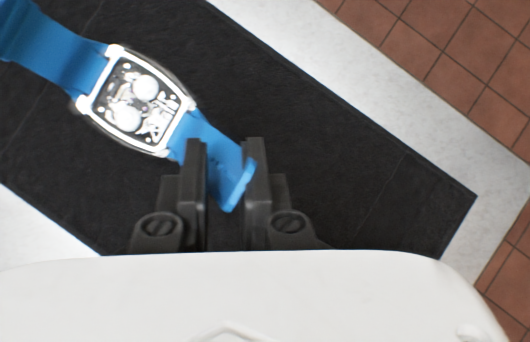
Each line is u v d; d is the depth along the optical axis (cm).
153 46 45.6
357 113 45.7
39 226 45.0
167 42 45.6
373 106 46.1
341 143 45.5
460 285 9.2
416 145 46.0
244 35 45.8
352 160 45.5
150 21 45.7
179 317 8.1
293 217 13.4
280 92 45.6
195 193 13.5
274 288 8.8
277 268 9.2
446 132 46.1
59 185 44.9
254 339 7.9
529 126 137.7
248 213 13.6
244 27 45.8
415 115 46.2
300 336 7.9
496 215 45.9
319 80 46.1
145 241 12.1
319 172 45.4
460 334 8.5
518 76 138.3
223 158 18.0
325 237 45.1
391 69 46.3
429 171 45.6
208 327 7.9
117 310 8.2
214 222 45.0
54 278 8.8
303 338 7.8
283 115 45.5
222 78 45.6
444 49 138.2
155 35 45.6
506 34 138.8
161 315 8.1
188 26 45.7
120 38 45.6
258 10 46.3
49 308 8.2
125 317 8.1
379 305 8.6
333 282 9.0
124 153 45.1
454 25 138.6
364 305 8.5
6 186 44.8
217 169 18.0
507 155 46.2
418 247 45.2
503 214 45.9
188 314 8.2
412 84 46.3
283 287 8.8
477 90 137.9
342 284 8.9
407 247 45.2
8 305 8.3
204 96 45.5
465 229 45.8
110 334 7.8
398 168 45.5
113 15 45.7
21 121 45.1
